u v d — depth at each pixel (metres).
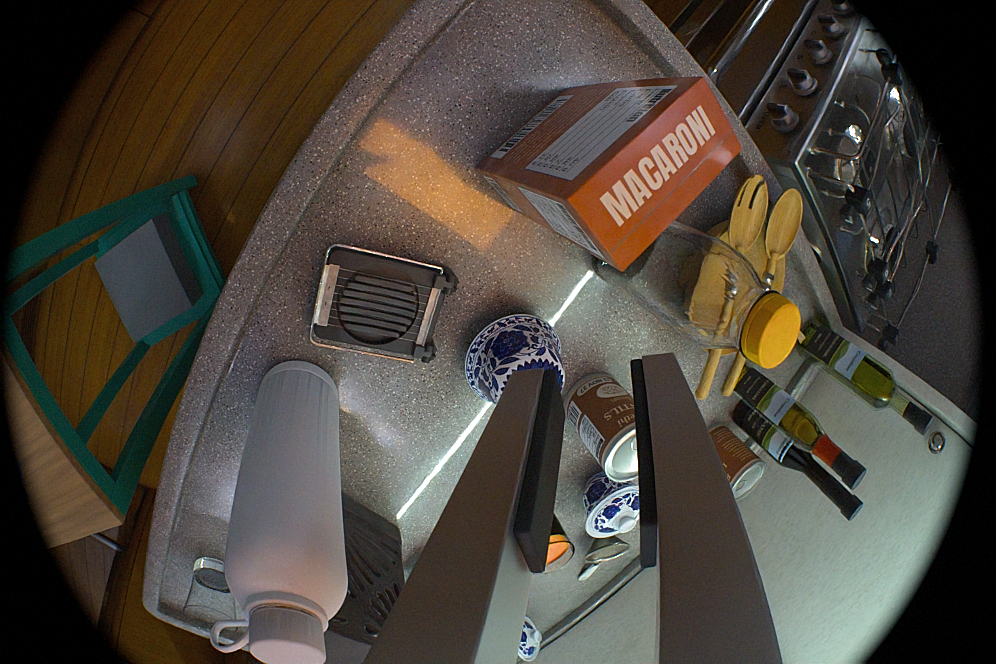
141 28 0.669
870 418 0.531
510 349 0.395
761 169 0.428
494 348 0.406
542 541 0.052
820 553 0.501
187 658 0.882
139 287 0.871
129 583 0.941
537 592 0.714
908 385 0.469
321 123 0.298
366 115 0.307
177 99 0.884
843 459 0.398
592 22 0.338
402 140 0.349
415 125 0.347
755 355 0.265
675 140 0.215
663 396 0.059
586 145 0.242
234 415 0.410
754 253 0.494
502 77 0.346
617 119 0.238
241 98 0.961
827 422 0.604
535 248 0.429
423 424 0.480
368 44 1.006
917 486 0.400
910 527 0.380
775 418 0.500
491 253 0.418
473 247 0.411
